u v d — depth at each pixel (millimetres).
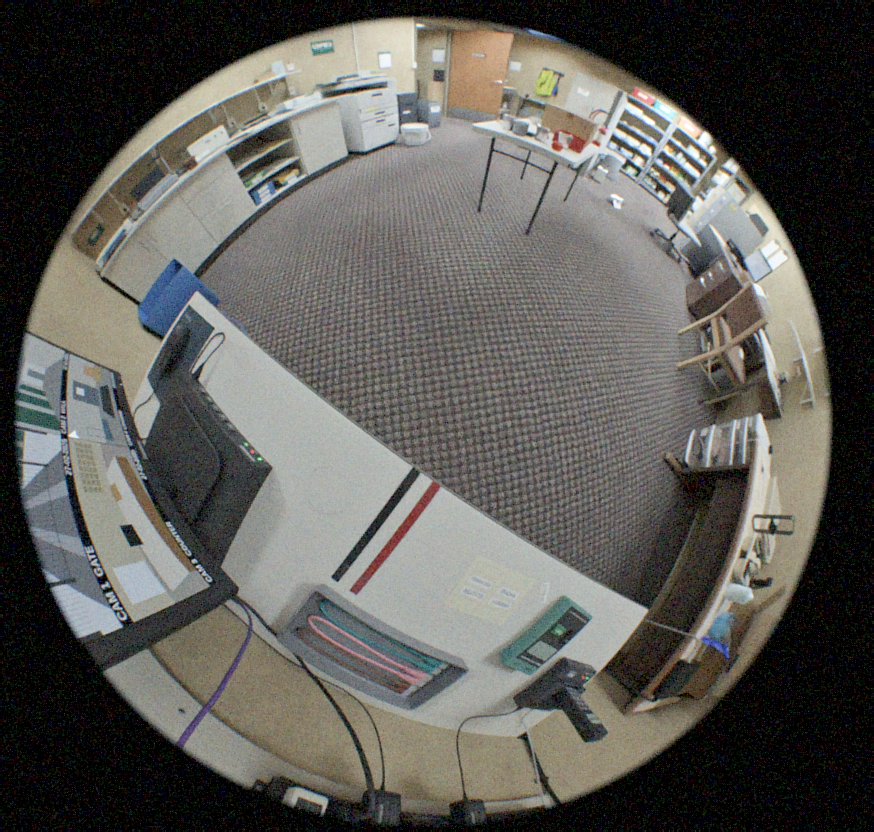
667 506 1047
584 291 1274
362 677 248
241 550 285
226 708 85
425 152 1608
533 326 1216
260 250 1336
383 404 1141
